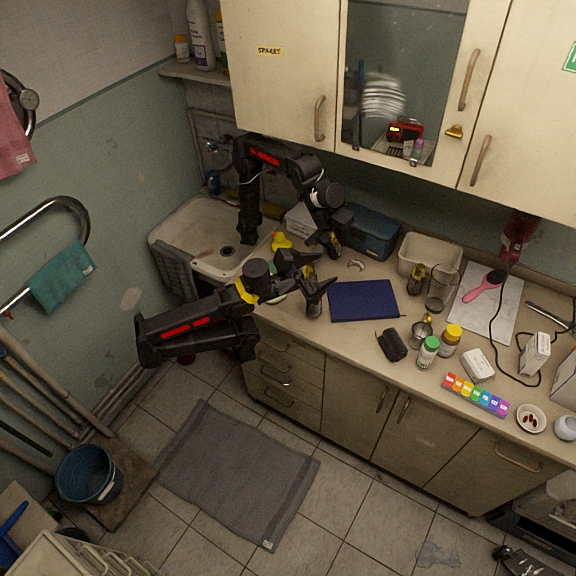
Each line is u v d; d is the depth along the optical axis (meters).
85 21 1.072
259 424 1.912
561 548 1.373
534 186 0.718
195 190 1.844
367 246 1.339
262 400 1.859
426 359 1.032
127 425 1.928
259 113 0.960
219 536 1.589
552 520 1.243
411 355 1.115
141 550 1.558
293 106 0.894
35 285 1.190
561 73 0.569
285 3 0.728
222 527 1.612
